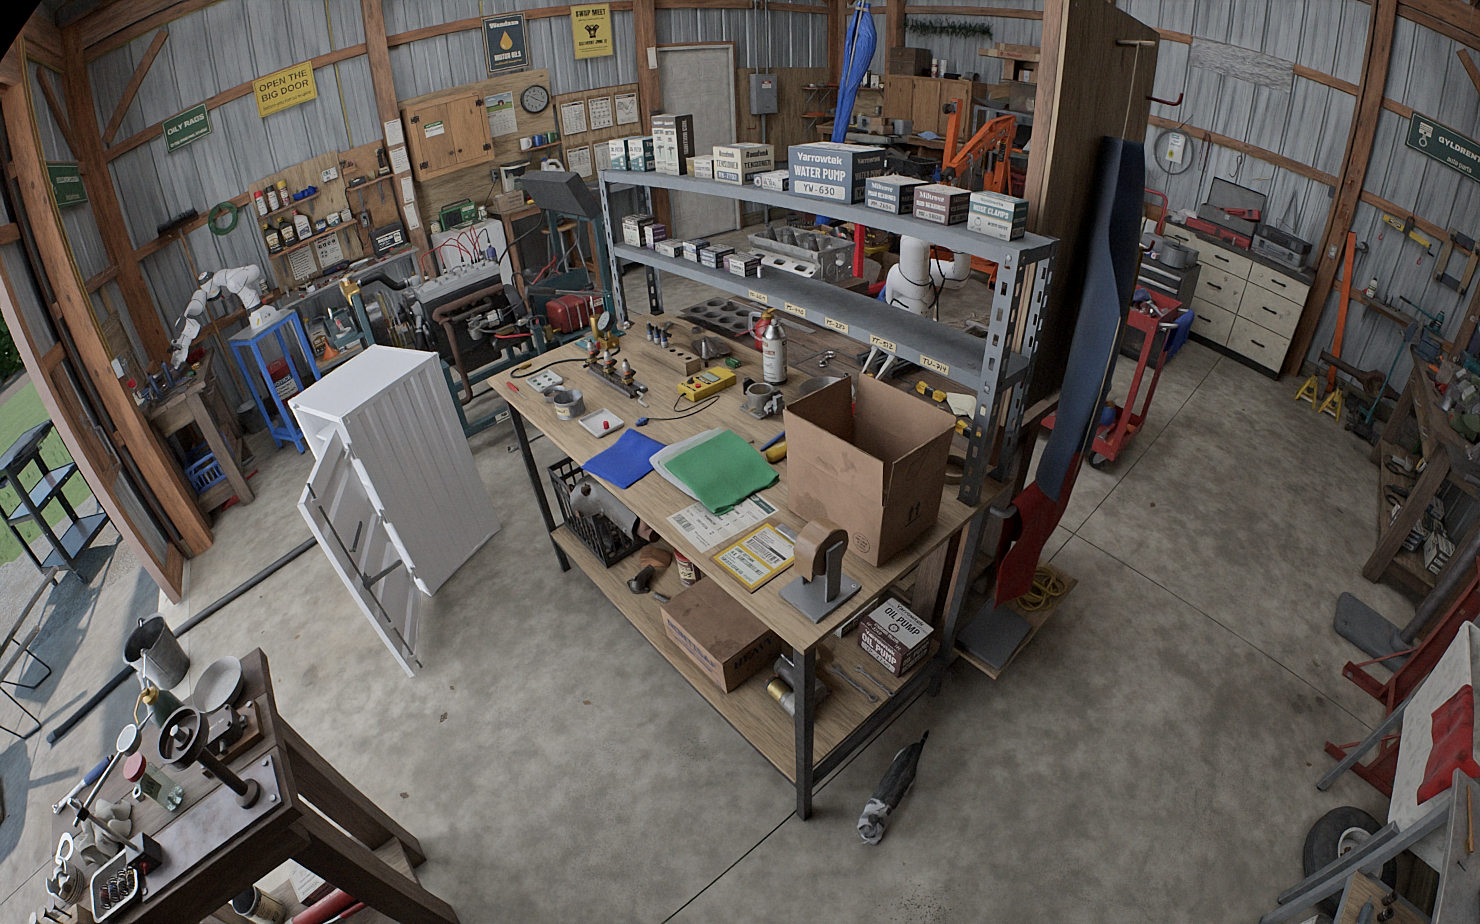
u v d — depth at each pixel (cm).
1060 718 190.4
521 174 399.8
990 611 197.6
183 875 64.8
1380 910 89.6
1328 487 287.3
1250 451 310.2
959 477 134.6
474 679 202.4
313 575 240.4
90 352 157.8
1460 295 260.1
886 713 170.8
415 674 202.8
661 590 203.8
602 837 163.5
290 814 79.4
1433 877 114.2
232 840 72.1
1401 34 186.5
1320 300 351.3
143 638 181.9
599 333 193.9
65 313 137.3
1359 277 325.2
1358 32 212.9
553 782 175.5
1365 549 247.9
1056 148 92.1
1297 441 323.1
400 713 190.2
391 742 181.5
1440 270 262.2
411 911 120.3
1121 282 123.9
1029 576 181.1
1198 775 170.6
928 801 172.0
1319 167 304.5
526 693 199.0
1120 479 285.1
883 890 153.0
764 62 513.6
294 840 82.7
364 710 189.9
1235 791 164.6
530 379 177.0
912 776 162.6
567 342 306.0
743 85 511.0
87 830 60.5
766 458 143.6
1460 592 176.7
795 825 167.6
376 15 254.4
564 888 151.5
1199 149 373.1
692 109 493.7
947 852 160.2
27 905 92.4
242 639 210.5
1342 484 290.4
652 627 192.4
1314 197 321.5
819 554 101.4
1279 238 326.3
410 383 193.3
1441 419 181.3
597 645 214.6
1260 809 158.5
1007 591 181.5
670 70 453.0
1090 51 82.9
